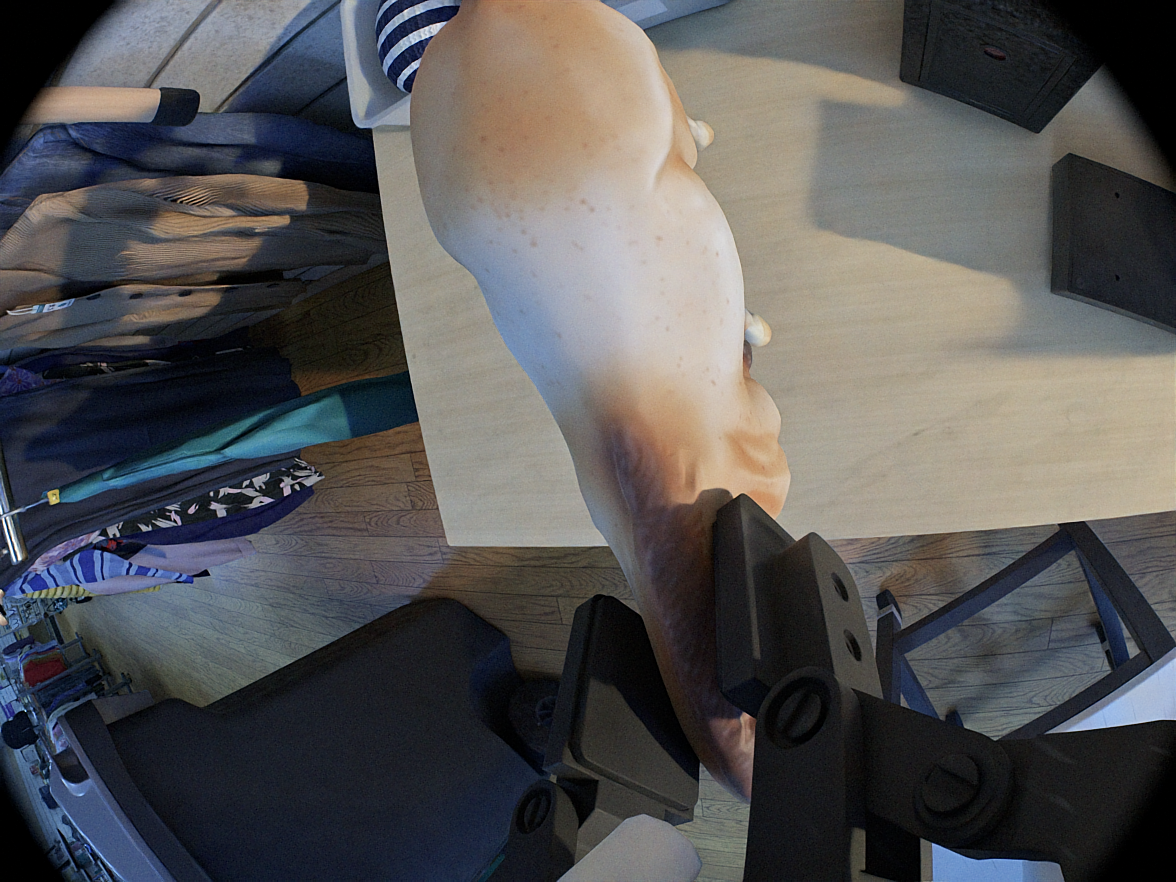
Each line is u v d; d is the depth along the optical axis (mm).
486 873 1754
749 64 250
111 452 752
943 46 158
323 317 1523
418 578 1599
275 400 1082
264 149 426
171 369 868
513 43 77
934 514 271
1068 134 180
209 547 1353
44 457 634
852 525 294
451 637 1399
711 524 101
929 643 1010
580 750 87
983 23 124
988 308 232
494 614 1501
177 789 724
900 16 202
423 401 403
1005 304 227
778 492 120
